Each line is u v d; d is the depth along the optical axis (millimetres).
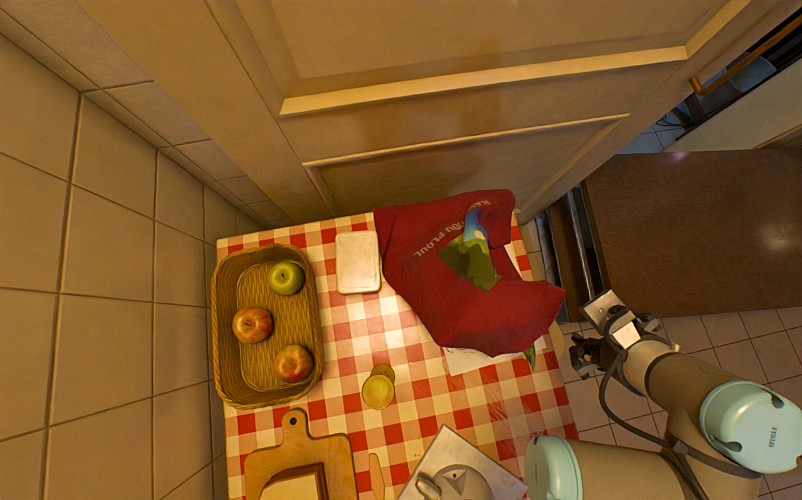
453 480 528
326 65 410
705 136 1373
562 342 919
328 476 545
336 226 686
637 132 760
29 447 300
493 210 649
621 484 236
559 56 479
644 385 314
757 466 214
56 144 383
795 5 444
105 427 382
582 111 625
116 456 389
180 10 304
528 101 561
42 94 375
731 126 1264
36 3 318
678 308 967
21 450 293
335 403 592
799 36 1403
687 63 533
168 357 513
